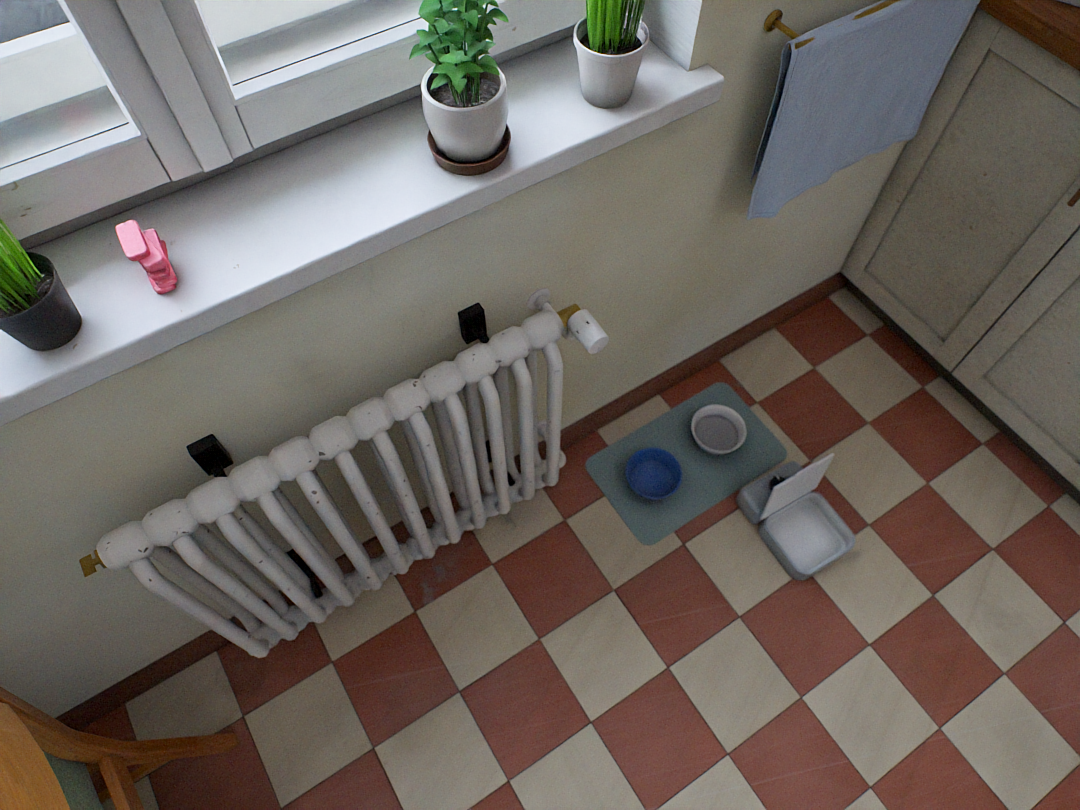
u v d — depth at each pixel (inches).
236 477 39.78
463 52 31.04
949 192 64.12
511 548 68.03
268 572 45.36
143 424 38.82
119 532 38.17
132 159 32.90
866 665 62.95
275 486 40.73
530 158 38.11
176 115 31.99
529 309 51.36
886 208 70.39
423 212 36.22
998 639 64.10
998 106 56.90
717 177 52.15
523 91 40.80
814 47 41.84
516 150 38.41
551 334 45.33
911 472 72.14
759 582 66.54
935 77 52.71
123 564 38.21
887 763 59.14
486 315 48.98
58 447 36.73
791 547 67.80
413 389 42.64
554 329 45.28
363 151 38.31
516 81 41.23
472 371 43.67
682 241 56.20
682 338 70.13
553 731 60.20
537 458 63.64
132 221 31.98
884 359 78.85
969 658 63.29
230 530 40.26
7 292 29.81
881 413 75.50
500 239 43.85
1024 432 69.02
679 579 66.64
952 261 67.22
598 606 65.38
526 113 39.87
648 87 41.03
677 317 65.96
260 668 62.57
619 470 71.95
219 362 38.53
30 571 42.61
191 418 40.53
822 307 82.35
